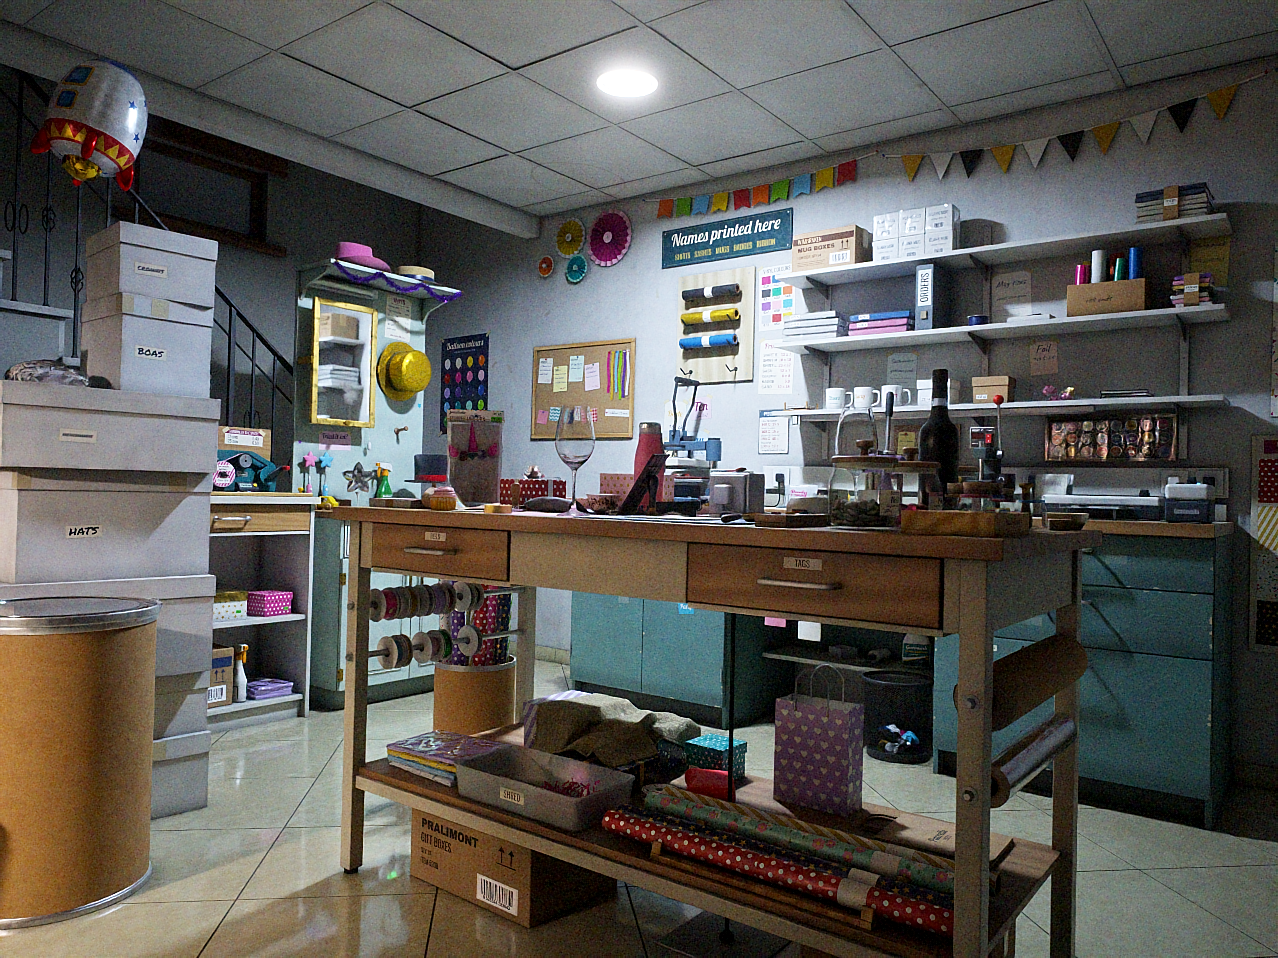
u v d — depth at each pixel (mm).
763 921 1565
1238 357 3200
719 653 3712
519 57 3307
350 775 2251
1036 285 3609
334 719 3731
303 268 4049
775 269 4313
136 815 2132
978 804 1346
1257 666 3144
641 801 2063
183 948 1876
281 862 2313
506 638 2818
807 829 1785
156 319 2655
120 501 2529
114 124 2640
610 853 1782
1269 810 2894
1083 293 3301
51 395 2364
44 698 1966
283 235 5131
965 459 3759
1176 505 2766
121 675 2078
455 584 2560
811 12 2947
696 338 4473
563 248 5114
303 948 1888
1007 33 3042
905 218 3759
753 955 1894
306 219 5244
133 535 2555
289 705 3734
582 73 3410
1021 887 1653
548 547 1882
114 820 2068
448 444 2431
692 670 3789
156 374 2657
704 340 4438
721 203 4486
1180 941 2011
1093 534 1793
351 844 2248
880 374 3989
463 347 5606
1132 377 3397
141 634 2135
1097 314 3273
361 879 2225
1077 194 3528
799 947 1943
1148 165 3383
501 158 4303
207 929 1958
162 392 2670
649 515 1960
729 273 4449
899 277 3948
